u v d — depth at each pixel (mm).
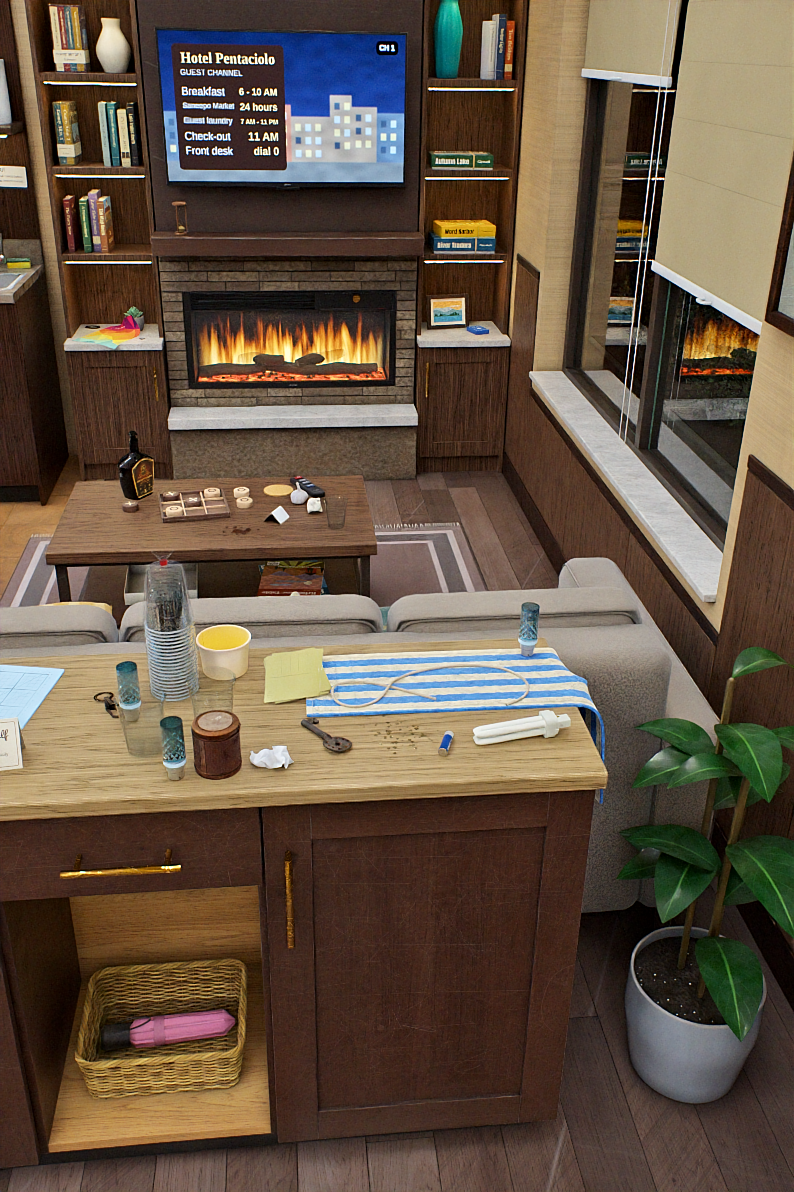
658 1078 2079
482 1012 1828
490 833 1657
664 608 2983
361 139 4414
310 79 4298
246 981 2071
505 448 5038
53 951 1962
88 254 4586
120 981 2103
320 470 4969
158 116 4373
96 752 1627
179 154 4370
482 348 4855
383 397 4971
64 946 2054
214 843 1601
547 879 1700
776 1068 2166
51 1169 1952
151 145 4417
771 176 2464
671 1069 2040
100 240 4594
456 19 4402
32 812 1525
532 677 1829
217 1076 1959
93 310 4944
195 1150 1983
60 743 1647
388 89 4342
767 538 2333
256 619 2085
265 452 4903
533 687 1801
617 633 2126
